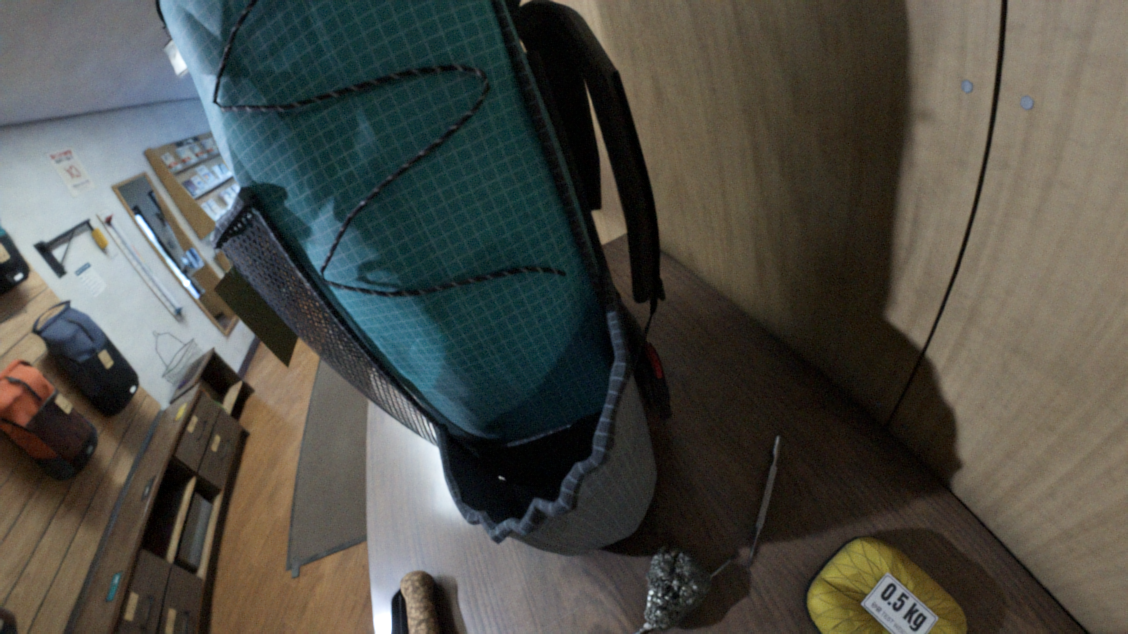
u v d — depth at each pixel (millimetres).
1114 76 55
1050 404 135
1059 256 112
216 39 104
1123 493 84
